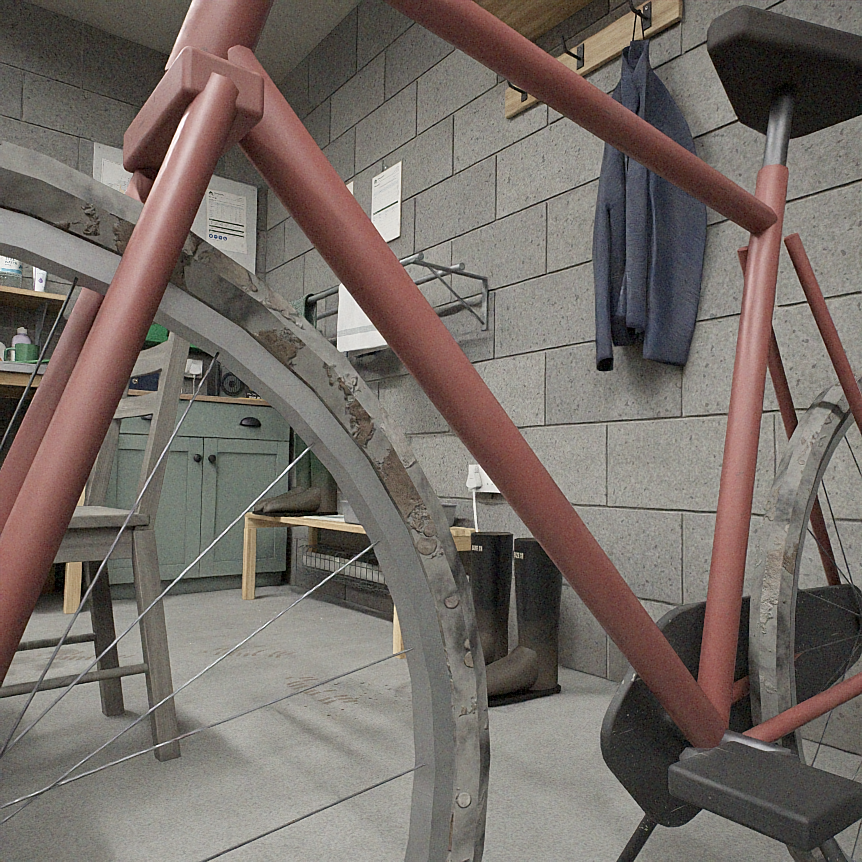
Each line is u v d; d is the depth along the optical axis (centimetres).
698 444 165.7
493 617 185.5
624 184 172.0
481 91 235.4
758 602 72.0
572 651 193.2
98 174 321.1
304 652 206.8
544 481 50.6
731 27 70.1
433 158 255.2
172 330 37.4
